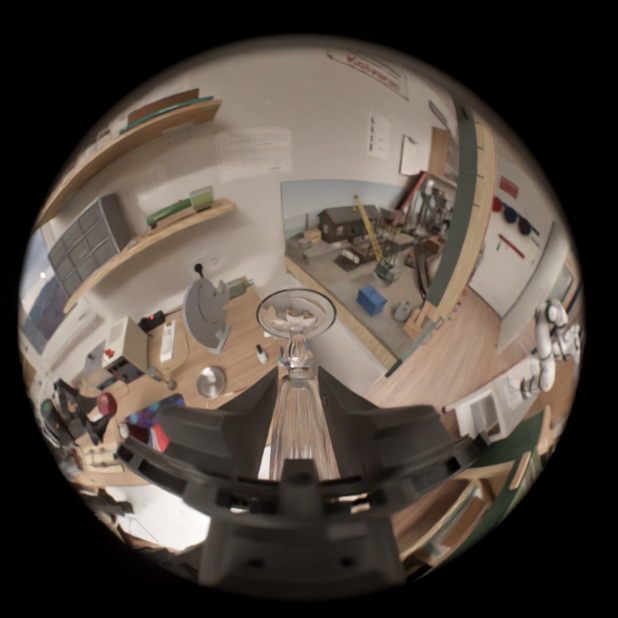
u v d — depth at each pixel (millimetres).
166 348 499
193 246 562
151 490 210
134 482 182
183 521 169
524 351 1109
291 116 355
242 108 260
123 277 428
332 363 907
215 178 432
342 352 753
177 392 427
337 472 819
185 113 136
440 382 1153
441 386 1128
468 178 152
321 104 333
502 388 487
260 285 895
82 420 105
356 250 718
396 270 592
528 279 882
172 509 189
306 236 777
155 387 427
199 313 422
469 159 118
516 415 334
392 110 389
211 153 354
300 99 294
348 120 429
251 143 393
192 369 483
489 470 259
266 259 808
